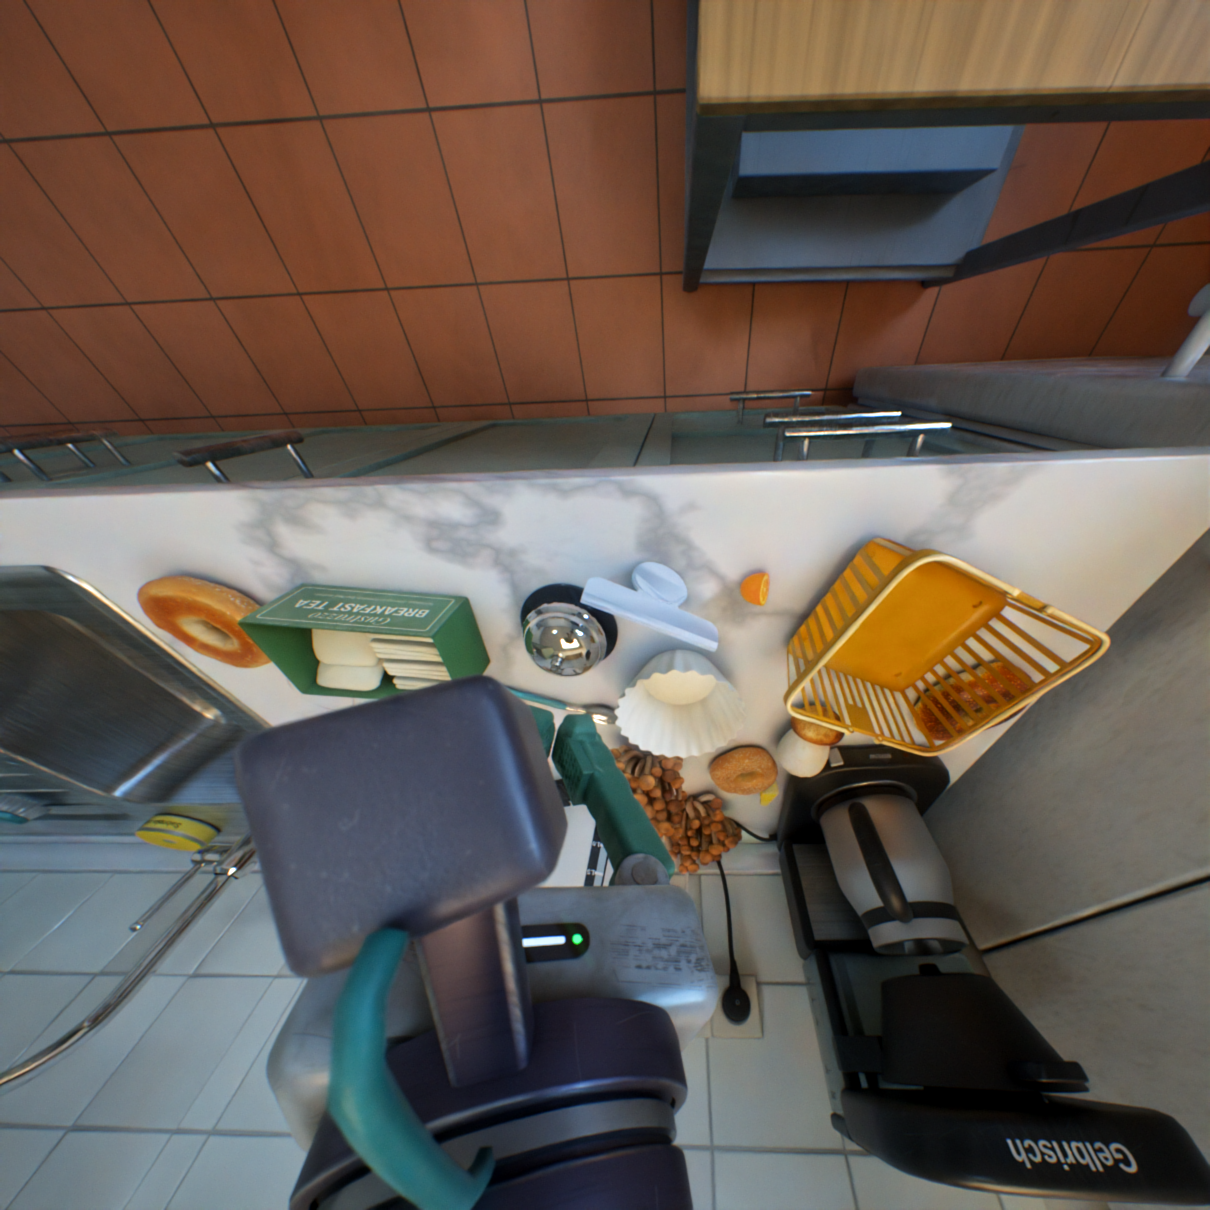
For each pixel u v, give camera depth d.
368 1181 0.050
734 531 0.258
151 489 0.256
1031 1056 0.258
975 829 0.502
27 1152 0.422
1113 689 0.339
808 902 0.470
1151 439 0.309
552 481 0.237
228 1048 0.483
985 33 0.183
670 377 0.861
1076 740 0.372
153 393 0.896
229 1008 0.513
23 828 0.641
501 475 0.249
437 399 0.896
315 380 0.874
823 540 0.261
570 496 0.243
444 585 0.292
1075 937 0.375
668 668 0.291
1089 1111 0.229
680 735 0.371
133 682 0.573
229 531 0.263
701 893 0.603
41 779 0.530
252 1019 0.503
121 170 0.666
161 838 0.589
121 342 0.831
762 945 0.545
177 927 0.494
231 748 0.641
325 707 0.400
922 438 0.296
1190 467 0.226
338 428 0.811
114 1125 0.435
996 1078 0.249
